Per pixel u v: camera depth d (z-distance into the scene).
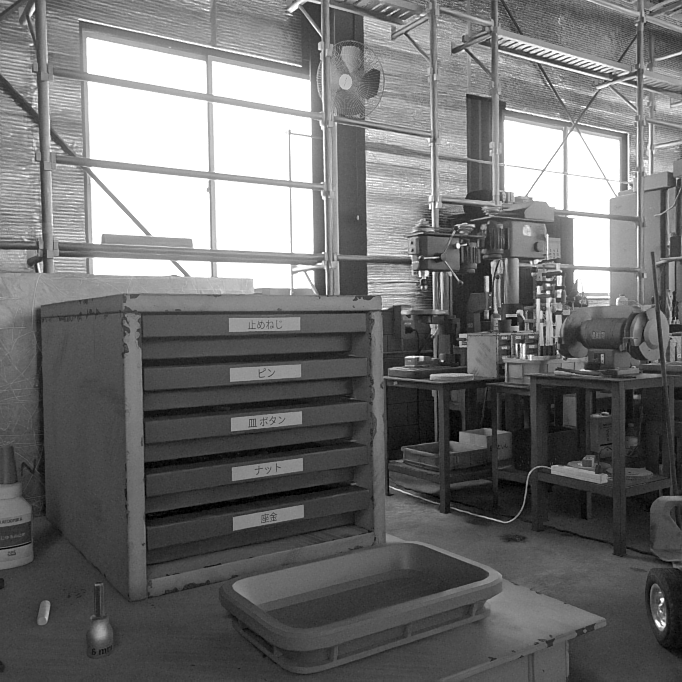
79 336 0.754
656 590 2.481
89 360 0.723
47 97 3.582
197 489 0.672
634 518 3.968
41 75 3.542
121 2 4.886
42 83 3.565
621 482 3.334
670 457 3.291
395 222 6.174
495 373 4.327
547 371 3.952
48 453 0.896
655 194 6.630
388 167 6.126
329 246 4.488
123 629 0.580
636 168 6.212
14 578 0.704
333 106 5.645
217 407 0.932
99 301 0.687
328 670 0.505
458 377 4.176
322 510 0.747
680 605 2.321
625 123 7.871
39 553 0.780
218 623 0.588
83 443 0.752
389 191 6.135
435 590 0.623
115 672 0.509
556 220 6.366
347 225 5.454
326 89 4.465
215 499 0.706
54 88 4.658
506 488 4.713
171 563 0.687
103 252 3.900
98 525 0.711
